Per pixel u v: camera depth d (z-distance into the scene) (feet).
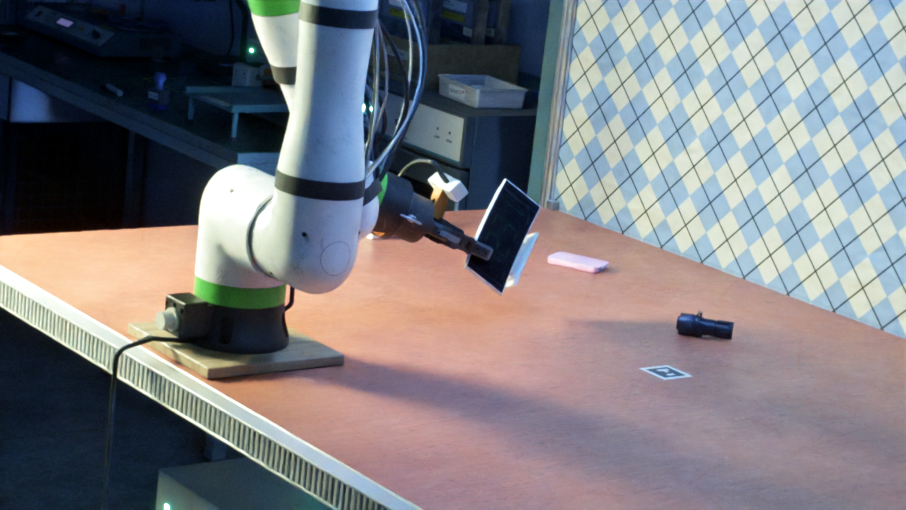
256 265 10.112
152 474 17.347
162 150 22.814
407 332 11.186
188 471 12.427
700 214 13.433
